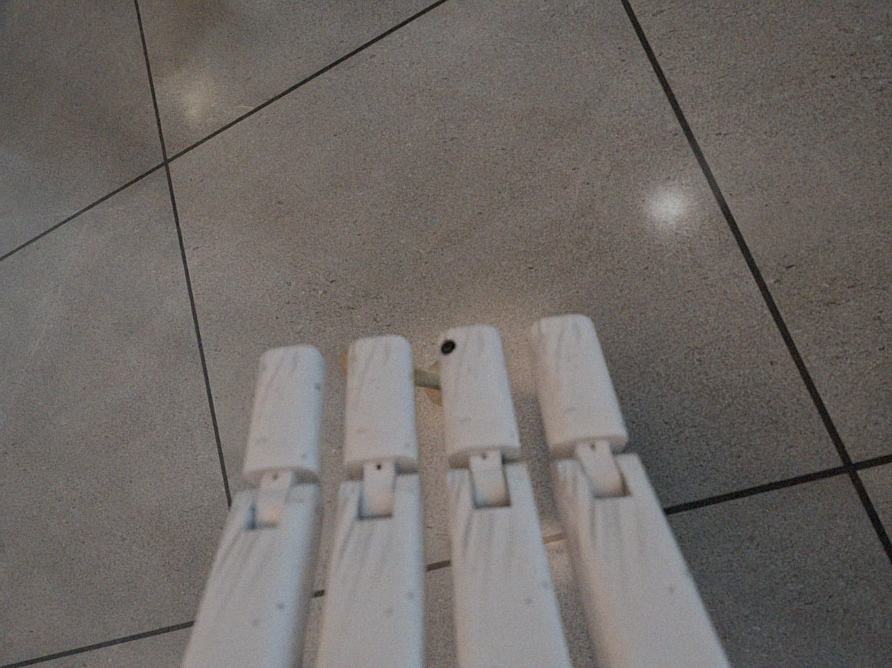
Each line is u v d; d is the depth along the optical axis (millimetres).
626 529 78
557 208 233
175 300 306
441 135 258
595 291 222
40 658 305
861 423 184
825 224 196
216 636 73
